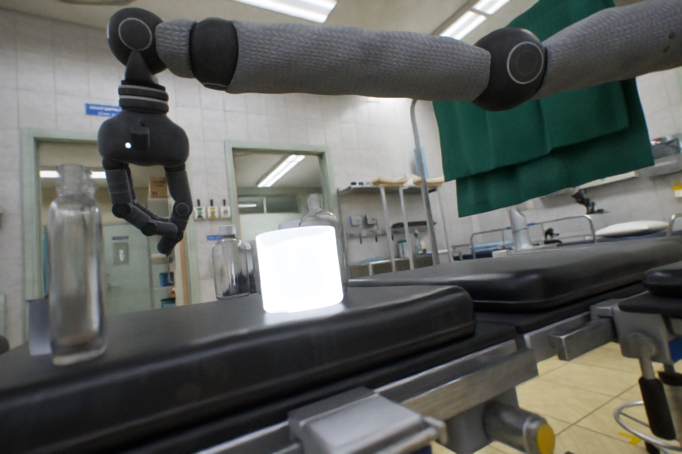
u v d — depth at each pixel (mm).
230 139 3085
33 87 2453
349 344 260
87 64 2640
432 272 644
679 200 2764
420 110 4336
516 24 789
